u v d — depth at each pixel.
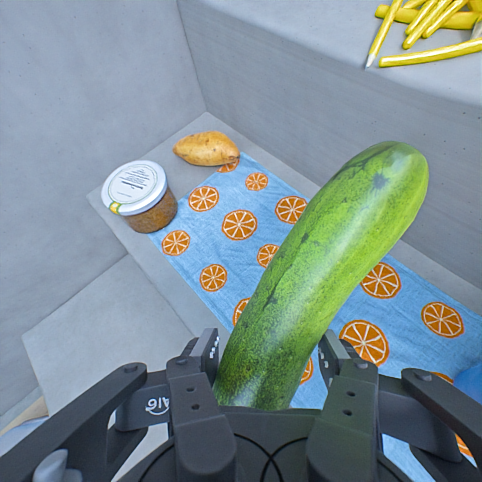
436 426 0.099
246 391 0.130
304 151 0.385
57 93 0.371
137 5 0.374
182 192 0.445
